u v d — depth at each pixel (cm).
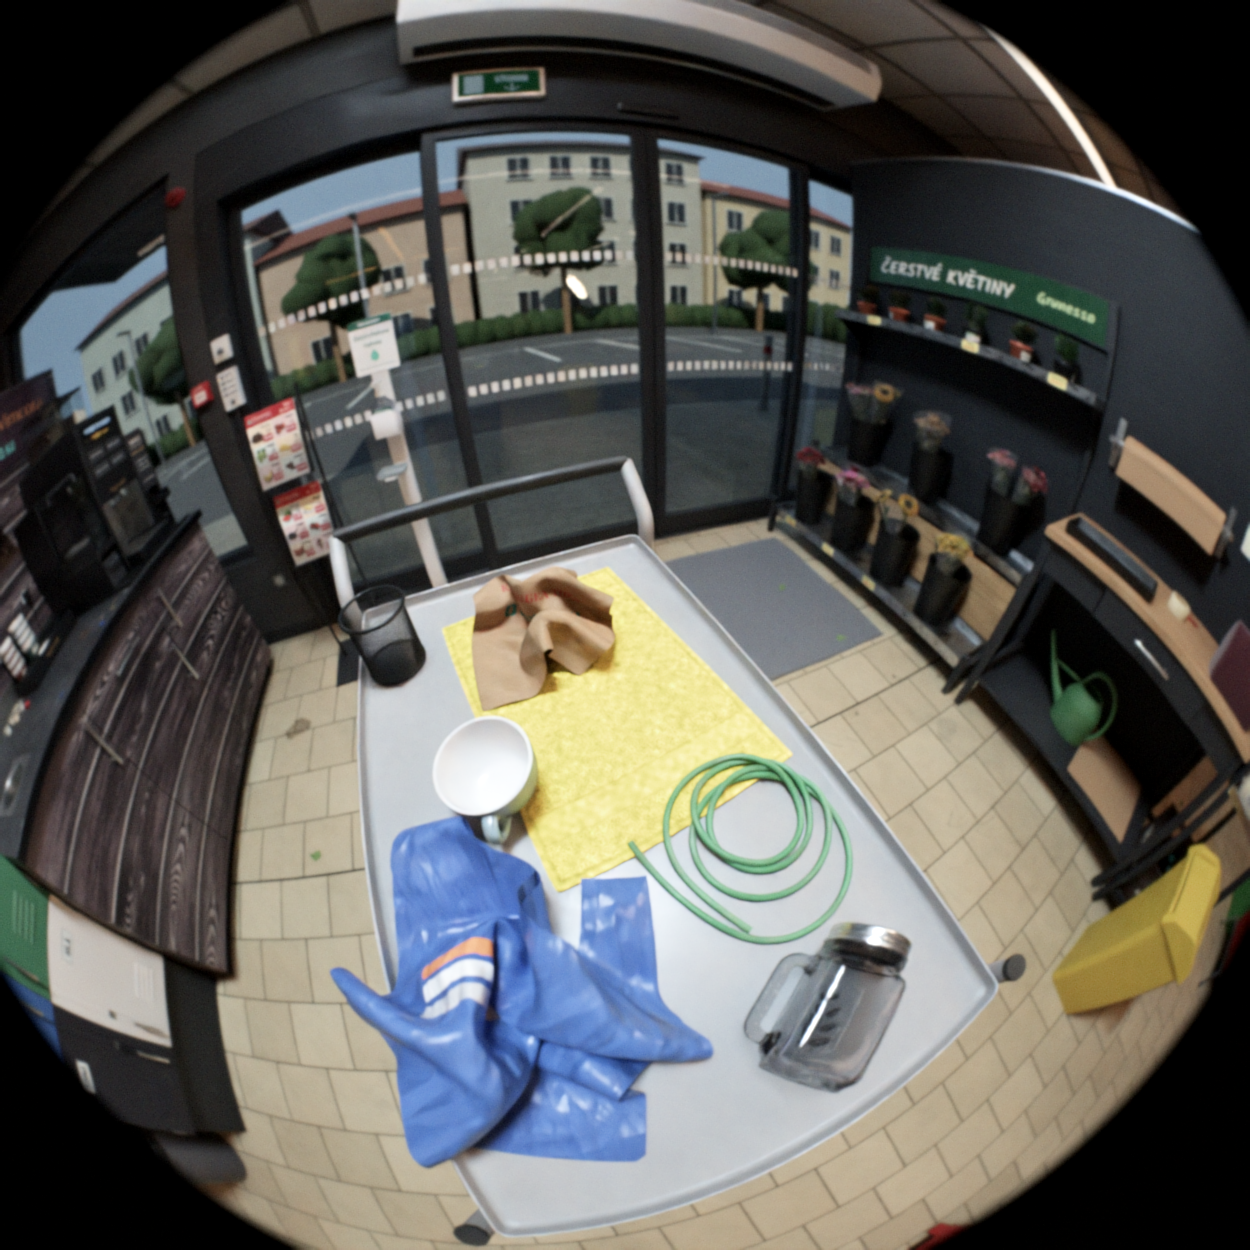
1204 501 34.2
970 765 119.7
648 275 148.5
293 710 155.7
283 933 85.5
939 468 150.3
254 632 157.9
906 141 95.7
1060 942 58.3
